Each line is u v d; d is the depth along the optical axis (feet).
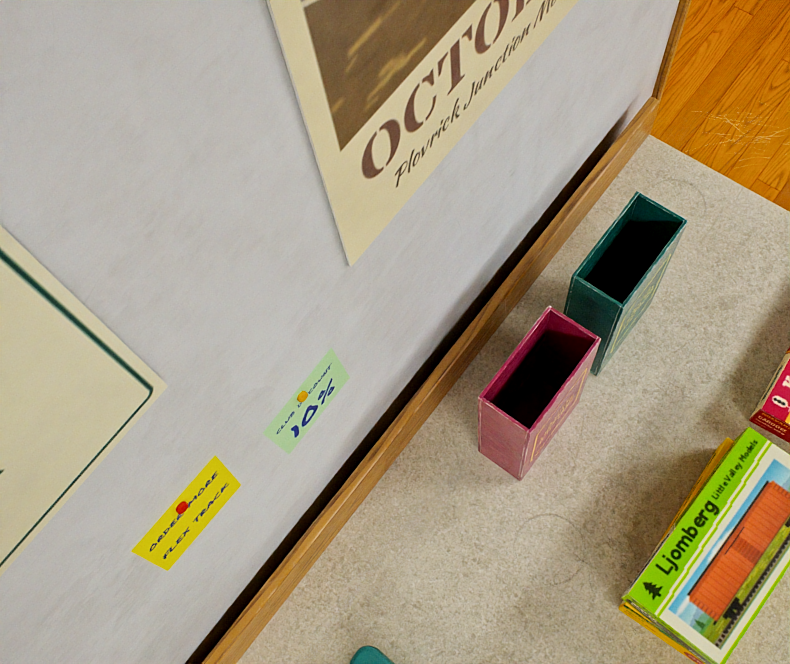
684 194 3.022
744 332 2.820
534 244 2.786
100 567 1.650
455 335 2.853
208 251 1.325
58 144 0.951
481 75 1.770
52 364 1.149
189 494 1.790
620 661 2.495
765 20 6.810
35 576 1.463
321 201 1.535
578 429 2.752
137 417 1.415
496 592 2.594
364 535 2.691
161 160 1.110
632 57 2.682
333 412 2.269
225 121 1.174
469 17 1.574
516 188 2.466
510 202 2.497
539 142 2.395
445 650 2.548
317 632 2.598
